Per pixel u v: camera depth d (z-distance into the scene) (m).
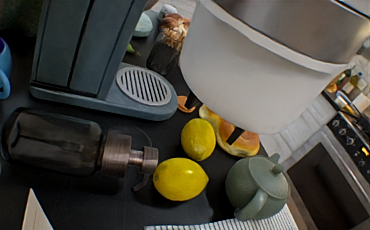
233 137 0.138
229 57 0.095
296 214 0.425
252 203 0.303
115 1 0.260
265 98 0.097
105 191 0.284
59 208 0.239
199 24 0.103
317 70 0.074
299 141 1.694
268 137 1.974
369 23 0.060
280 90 0.092
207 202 0.350
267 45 0.071
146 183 0.299
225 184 0.373
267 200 0.322
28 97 0.324
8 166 0.239
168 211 0.307
